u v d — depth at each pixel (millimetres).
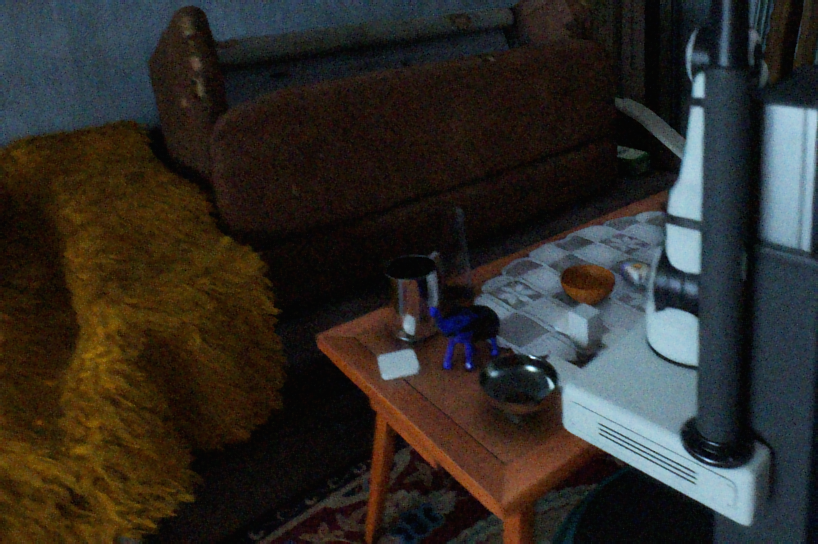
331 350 1357
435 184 1917
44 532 1177
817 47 2191
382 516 1483
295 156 1675
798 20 2723
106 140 1829
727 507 831
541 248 1764
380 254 1832
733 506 825
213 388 1353
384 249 1836
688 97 4132
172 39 1688
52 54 1891
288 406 1527
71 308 1405
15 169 1680
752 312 842
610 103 2441
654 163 2782
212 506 1442
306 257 1697
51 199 1607
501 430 1114
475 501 1594
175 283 1341
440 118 1935
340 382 1622
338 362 1339
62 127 1928
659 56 4141
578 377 1001
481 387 1116
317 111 1714
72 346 1344
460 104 1984
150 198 1551
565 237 1829
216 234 1574
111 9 1981
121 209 1499
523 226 2222
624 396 955
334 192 1731
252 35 2284
